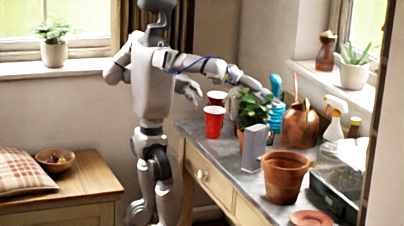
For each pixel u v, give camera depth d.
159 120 3.136
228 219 4.123
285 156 2.627
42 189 3.293
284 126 3.013
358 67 3.007
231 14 3.824
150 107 3.042
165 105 3.061
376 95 1.629
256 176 2.754
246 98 2.831
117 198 3.408
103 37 3.791
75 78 3.637
